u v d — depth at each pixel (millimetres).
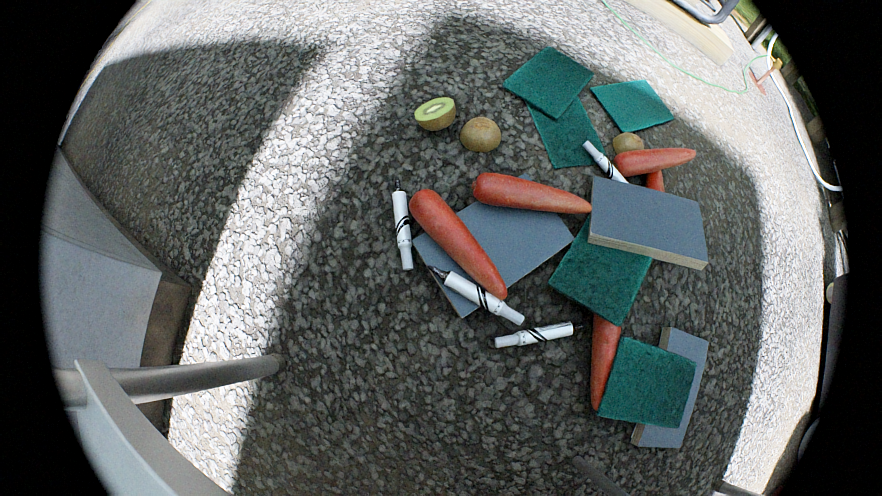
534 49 475
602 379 341
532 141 430
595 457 345
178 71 467
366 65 453
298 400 351
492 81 452
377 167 414
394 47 464
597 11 527
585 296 343
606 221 364
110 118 448
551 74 452
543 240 381
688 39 542
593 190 393
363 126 427
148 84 465
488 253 376
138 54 511
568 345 375
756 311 392
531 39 481
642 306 388
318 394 354
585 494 332
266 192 403
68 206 165
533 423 355
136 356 245
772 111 543
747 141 480
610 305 331
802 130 576
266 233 391
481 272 342
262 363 304
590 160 426
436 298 382
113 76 500
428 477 337
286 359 360
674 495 324
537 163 423
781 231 434
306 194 404
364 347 368
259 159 414
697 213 340
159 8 602
